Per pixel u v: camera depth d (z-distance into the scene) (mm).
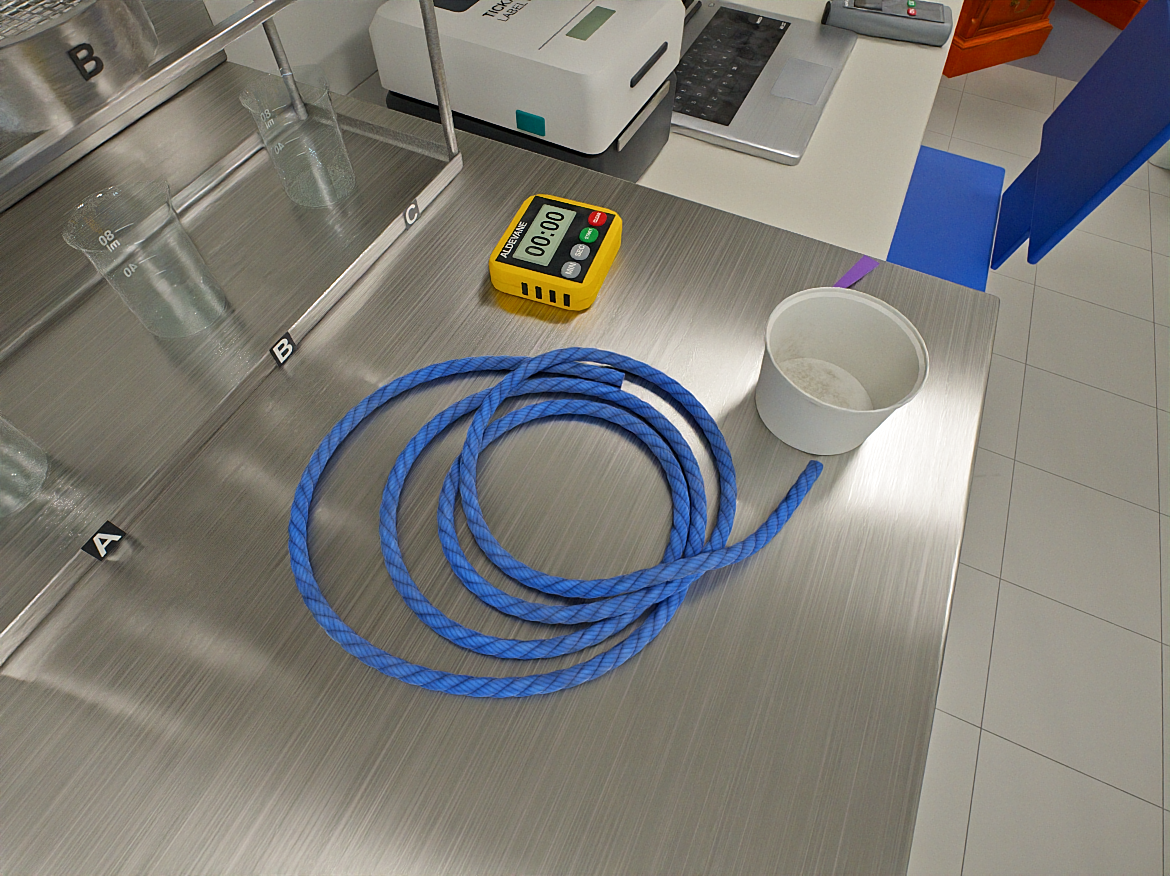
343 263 407
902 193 715
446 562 304
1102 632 1194
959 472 336
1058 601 1225
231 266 404
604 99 540
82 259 409
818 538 315
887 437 347
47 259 409
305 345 374
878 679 279
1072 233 1809
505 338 380
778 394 319
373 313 388
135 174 457
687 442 343
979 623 1200
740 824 249
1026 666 1158
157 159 467
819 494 328
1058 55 2355
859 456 340
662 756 261
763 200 702
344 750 260
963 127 2081
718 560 284
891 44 895
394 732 264
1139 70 863
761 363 342
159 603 291
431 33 383
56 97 231
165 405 346
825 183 721
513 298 397
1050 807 1037
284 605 292
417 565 303
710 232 434
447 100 420
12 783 250
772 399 327
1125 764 1072
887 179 728
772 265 418
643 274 411
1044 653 1172
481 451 338
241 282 396
